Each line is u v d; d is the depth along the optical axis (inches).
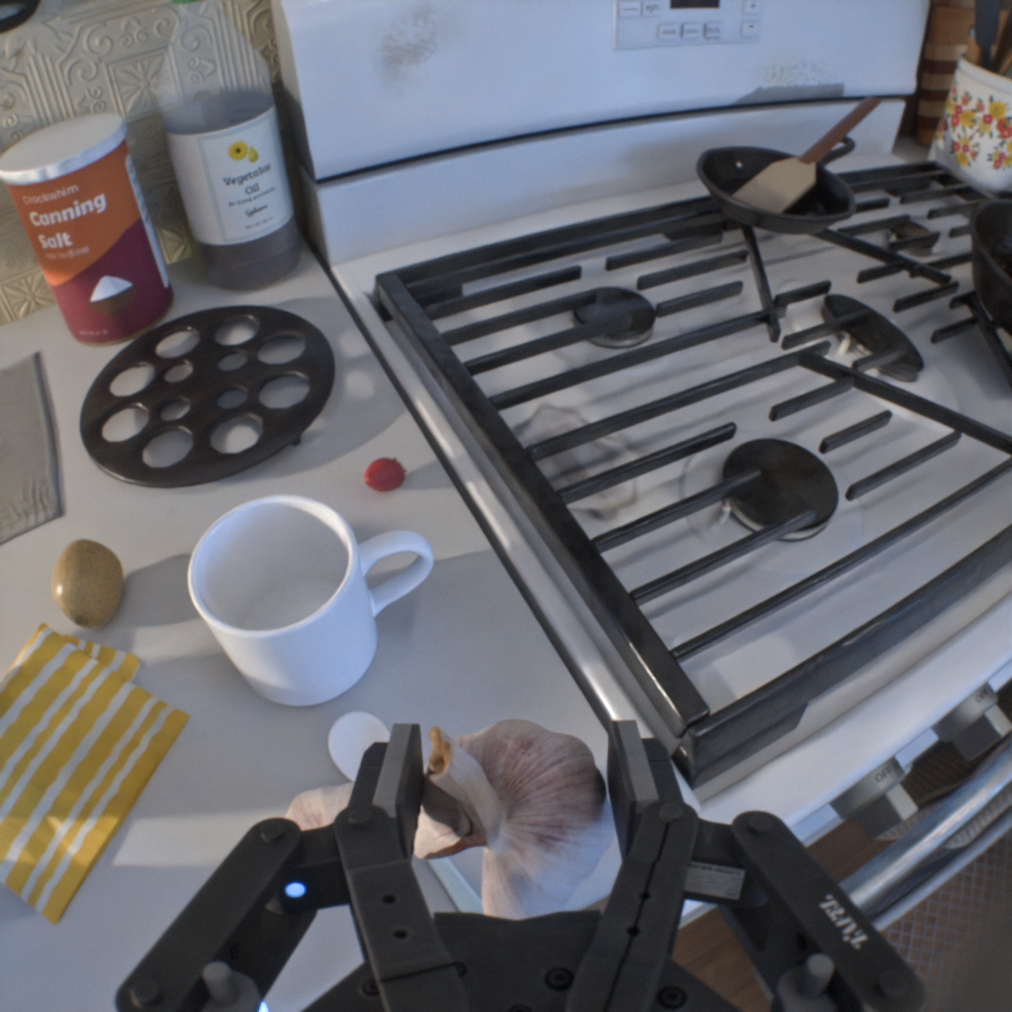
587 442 18.11
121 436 19.58
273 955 5.14
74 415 20.22
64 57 18.26
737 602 16.74
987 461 19.60
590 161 26.21
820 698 15.10
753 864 5.14
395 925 4.45
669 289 24.77
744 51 25.09
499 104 22.87
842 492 18.58
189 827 12.82
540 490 16.57
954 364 22.51
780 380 21.74
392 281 21.95
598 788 7.25
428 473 18.53
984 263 20.28
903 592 16.78
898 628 14.52
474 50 21.18
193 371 20.27
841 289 25.11
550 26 21.58
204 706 14.48
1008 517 18.22
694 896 5.63
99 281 20.36
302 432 18.77
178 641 15.46
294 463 18.80
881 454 19.76
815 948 4.24
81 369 21.60
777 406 18.33
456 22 20.28
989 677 14.69
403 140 22.21
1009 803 24.87
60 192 17.76
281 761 13.77
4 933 11.10
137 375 21.28
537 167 25.44
